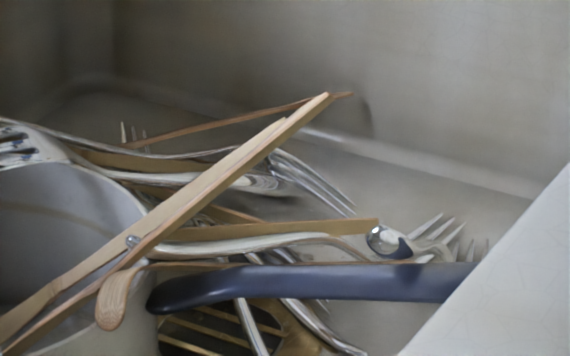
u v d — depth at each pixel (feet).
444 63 2.297
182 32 2.520
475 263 1.683
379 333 2.009
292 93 2.458
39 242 2.007
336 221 2.013
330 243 1.996
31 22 2.500
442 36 2.281
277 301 2.066
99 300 1.650
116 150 2.253
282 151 2.241
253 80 2.487
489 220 2.241
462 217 2.249
